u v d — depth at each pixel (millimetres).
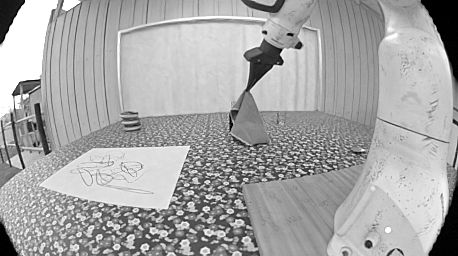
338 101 1294
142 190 266
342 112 1331
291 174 310
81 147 492
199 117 1018
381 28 1033
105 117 1188
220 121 869
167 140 566
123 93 1102
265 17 1046
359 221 100
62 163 338
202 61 1084
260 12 1031
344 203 151
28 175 217
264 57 372
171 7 971
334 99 1280
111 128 821
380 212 78
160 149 477
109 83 1106
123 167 352
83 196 218
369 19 1010
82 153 431
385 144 91
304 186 237
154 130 723
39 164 300
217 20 999
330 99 1284
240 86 1157
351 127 671
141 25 921
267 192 234
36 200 150
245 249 152
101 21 916
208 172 338
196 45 1045
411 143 61
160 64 1066
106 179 290
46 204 156
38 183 205
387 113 88
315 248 121
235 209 224
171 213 214
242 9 1018
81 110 1139
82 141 573
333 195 201
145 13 956
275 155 410
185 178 314
